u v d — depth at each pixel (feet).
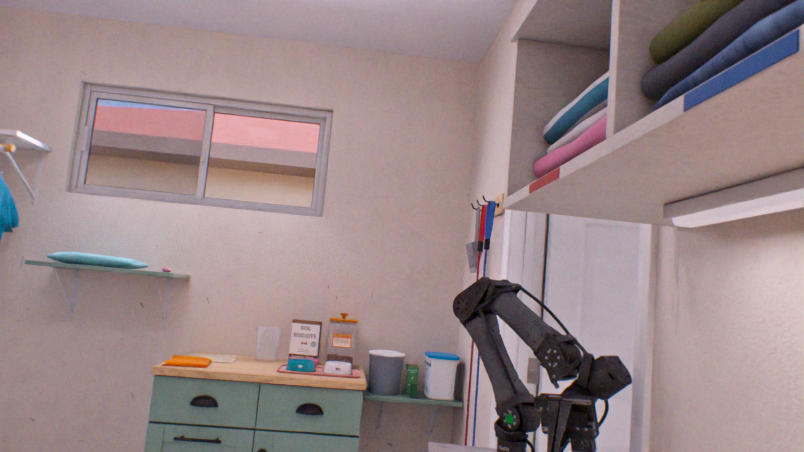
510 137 3.295
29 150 8.883
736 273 2.802
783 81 1.276
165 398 7.029
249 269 9.008
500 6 7.757
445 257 9.308
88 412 8.588
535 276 6.759
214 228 9.022
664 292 3.419
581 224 6.702
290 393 7.169
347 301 9.097
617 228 6.758
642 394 3.465
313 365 7.726
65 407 8.566
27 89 8.971
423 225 9.327
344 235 9.195
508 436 3.881
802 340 2.359
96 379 8.644
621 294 6.654
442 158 9.465
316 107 9.380
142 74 9.156
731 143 1.744
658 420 3.349
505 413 3.941
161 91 9.256
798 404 2.347
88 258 8.022
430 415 9.027
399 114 9.473
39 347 8.615
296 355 8.618
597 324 6.603
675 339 3.259
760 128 1.590
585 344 6.585
